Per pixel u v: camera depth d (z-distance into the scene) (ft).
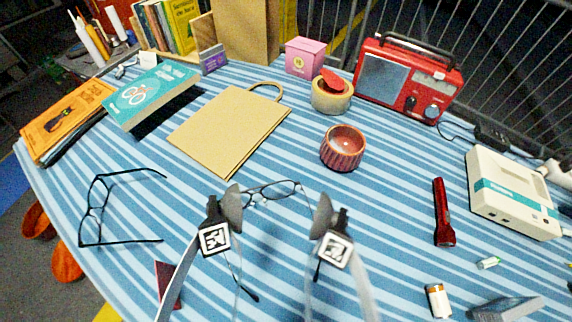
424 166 1.246
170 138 1.313
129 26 3.439
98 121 1.498
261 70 1.850
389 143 1.354
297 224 1.036
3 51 5.481
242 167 1.230
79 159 1.258
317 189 1.151
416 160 1.274
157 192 1.123
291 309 0.805
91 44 2.591
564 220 0.966
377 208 1.083
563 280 0.751
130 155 1.278
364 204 1.097
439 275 0.855
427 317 0.747
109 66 2.932
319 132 1.396
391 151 1.313
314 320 0.776
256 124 1.380
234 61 1.963
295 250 0.961
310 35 7.452
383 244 0.967
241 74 1.812
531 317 0.675
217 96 1.563
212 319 0.769
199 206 1.083
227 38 1.778
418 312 0.765
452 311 0.748
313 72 1.663
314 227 0.449
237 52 1.881
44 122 1.334
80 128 1.354
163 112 1.527
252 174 1.204
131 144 1.337
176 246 0.951
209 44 1.831
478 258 0.883
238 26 1.636
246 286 0.861
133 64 2.051
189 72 1.473
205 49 1.819
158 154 1.284
